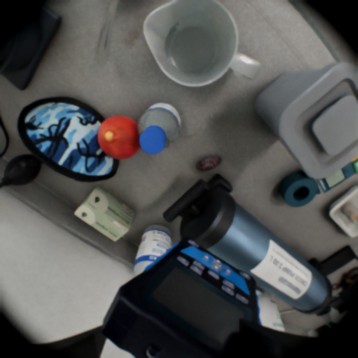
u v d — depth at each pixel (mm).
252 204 420
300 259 393
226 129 343
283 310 653
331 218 426
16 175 325
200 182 315
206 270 157
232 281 159
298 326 733
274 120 207
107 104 336
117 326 89
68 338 77
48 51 294
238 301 132
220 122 338
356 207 403
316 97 178
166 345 82
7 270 290
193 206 338
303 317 686
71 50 293
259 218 439
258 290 478
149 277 114
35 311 279
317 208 415
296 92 190
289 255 367
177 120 282
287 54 276
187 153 372
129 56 295
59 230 411
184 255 165
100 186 421
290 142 204
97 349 88
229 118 334
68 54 296
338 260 488
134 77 311
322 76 170
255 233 330
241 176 388
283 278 354
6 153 400
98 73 310
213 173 389
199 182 315
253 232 329
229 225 302
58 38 284
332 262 493
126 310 88
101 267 421
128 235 496
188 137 356
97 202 388
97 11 263
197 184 317
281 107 197
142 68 303
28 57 268
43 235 379
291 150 208
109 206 405
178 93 319
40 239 369
